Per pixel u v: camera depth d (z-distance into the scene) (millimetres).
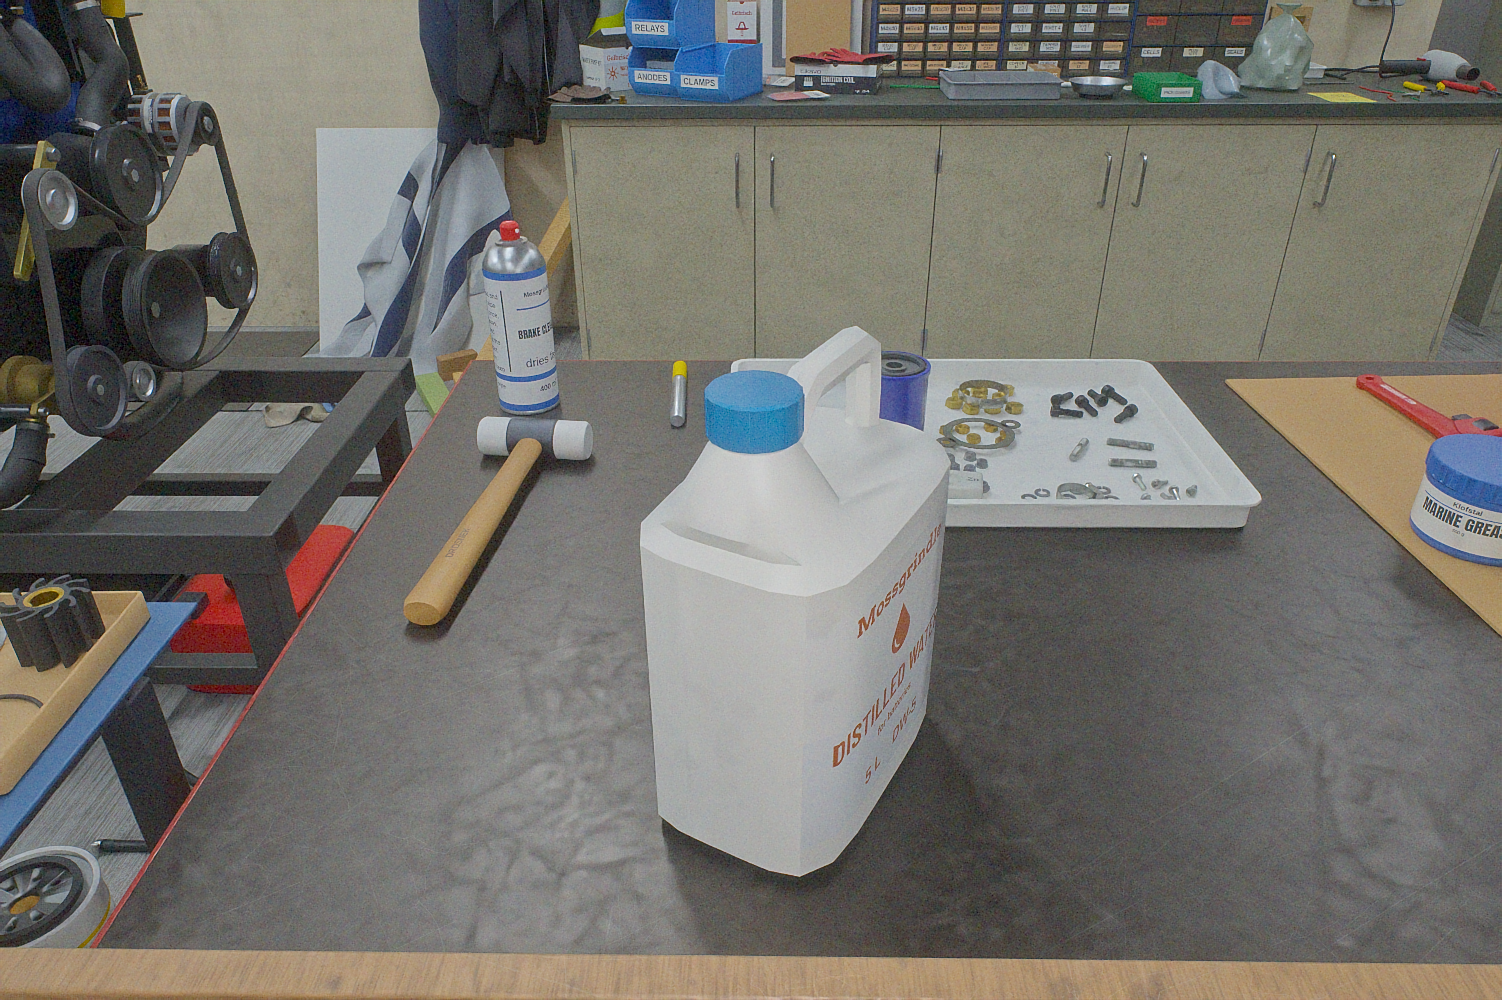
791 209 2855
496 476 960
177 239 3526
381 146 3323
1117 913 571
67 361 1546
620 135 2767
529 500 971
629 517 943
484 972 361
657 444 1070
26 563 1626
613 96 2821
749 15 3092
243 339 3551
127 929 566
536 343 1098
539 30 2948
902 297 2973
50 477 2328
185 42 3220
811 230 2883
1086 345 3034
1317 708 715
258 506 1669
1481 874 593
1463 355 3380
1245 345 3026
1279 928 562
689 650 539
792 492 495
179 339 1853
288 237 3516
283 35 3206
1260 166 2778
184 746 1838
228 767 672
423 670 756
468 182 3286
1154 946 553
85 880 743
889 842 615
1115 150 2764
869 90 2811
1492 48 3541
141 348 1735
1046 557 882
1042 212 2848
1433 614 808
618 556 887
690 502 508
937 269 2931
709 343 3051
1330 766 667
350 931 564
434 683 743
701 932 562
